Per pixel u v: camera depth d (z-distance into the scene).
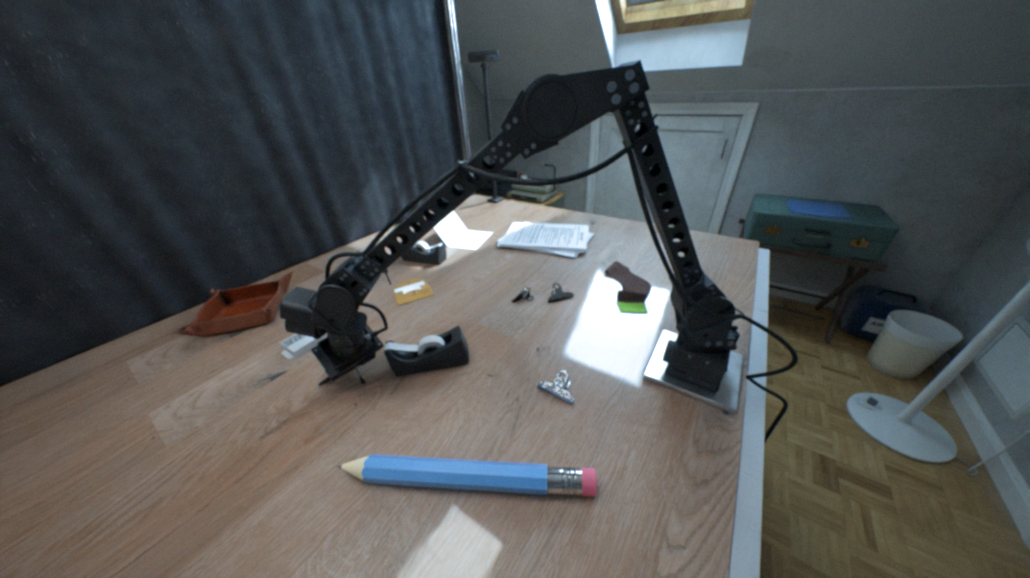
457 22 1.975
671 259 0.488
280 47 0.903
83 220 0.700
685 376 0.580
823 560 0.975
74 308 0.721
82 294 0.722
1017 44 1.165
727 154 1.947
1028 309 1.220
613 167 2.372
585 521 0.415
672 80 1.865
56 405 0.615
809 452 1.256
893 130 1.534
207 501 0.455
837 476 1.176
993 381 1.261
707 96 1.868
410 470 0.447
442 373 0.643
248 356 0.710
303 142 1.014
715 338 0.526
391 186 1.315
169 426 0.564
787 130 1.745
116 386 0.651
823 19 1.305
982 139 1.401
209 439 0.539
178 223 0.831
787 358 1.675
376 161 1.236
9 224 0.623
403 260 1.076
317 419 0.564
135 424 0.571
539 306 0.821
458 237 1.221
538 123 0.348
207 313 0.806
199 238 0.873
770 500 1.122
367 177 1.216
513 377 0.626
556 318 0.776
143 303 0.817
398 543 0.403
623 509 0.424
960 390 1.386
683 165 2.113
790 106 1.694
